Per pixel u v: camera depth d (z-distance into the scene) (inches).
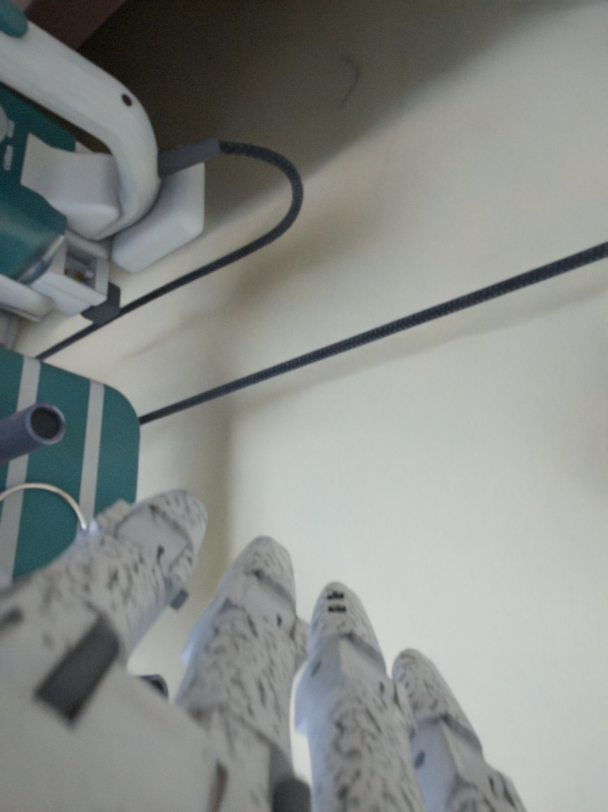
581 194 14.80
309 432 18.01
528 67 16.83
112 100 11.23
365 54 21.28
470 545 14.05
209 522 19.54
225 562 18.62
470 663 13.31
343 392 17.64
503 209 16.04
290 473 18.02
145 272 26.26
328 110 21.67
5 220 12.07
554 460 13.42
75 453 14.03
